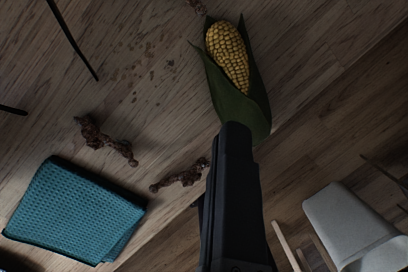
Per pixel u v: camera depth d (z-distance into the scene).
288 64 0.266
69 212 0.315
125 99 0.266
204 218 0.139
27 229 0.318
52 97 0.257
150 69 0.254
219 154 0.149
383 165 1.523
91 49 0.240
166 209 0.342
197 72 0.260
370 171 1.534
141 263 1.706
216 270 0.099
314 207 1.486
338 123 1.351
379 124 1.381
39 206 0.305
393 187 1.618
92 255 0.355
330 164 1.476
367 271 1.276
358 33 0.259
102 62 0.246
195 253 1.716
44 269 0.372
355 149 1.444
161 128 0.285
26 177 0.297
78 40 0.235
